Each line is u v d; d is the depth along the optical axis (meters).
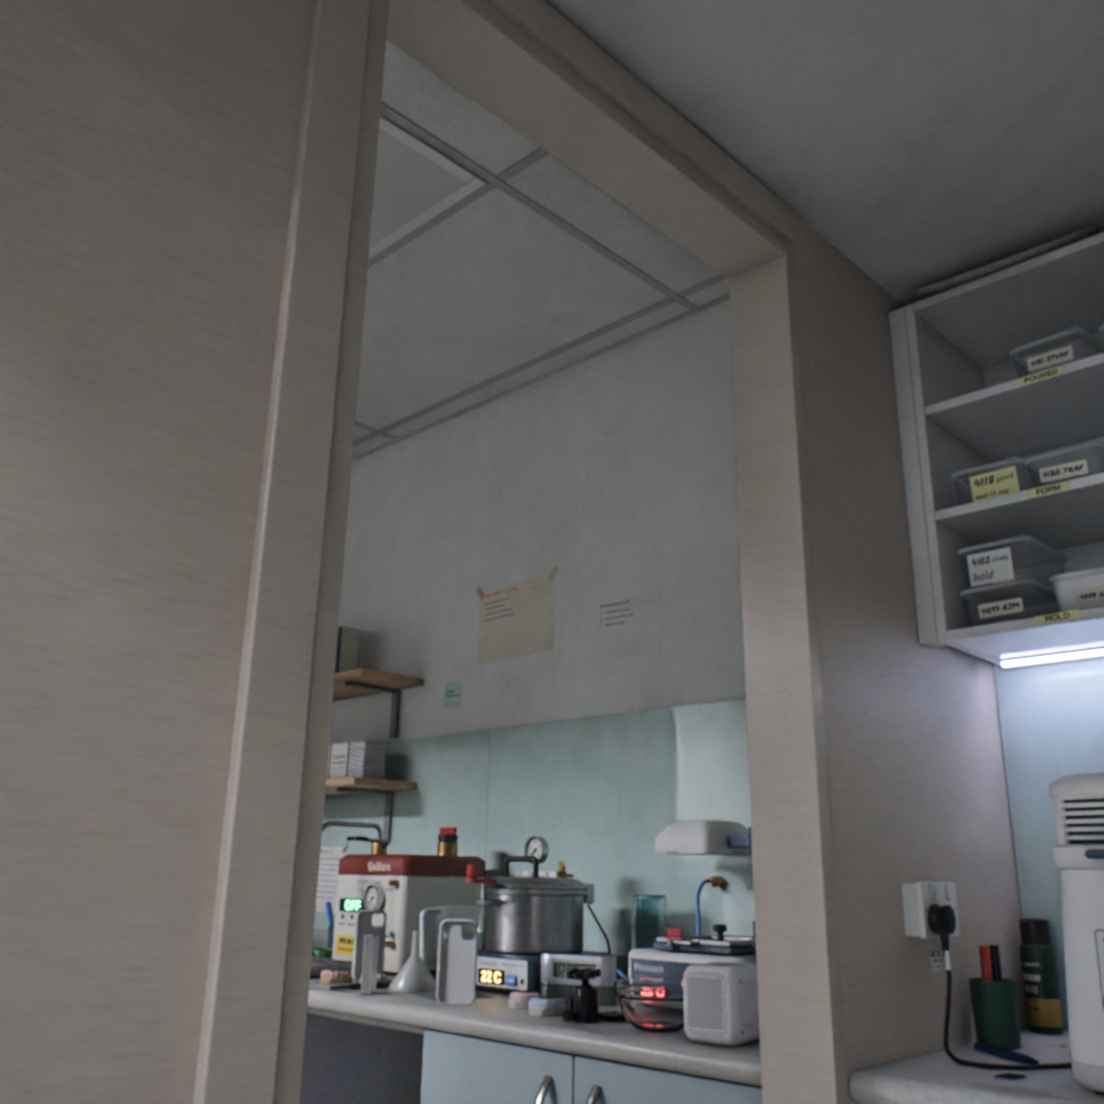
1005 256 1.769
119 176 0.800
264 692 0.786
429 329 2.720
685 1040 1.513
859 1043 1.313
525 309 2.616
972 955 1.593
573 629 2.661
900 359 1.819
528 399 3.003
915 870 1.514
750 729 1.448
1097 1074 1.158
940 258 1.777
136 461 0.763
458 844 2.769
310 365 0.880
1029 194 1.608
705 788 2.259
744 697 2.250
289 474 0.842
